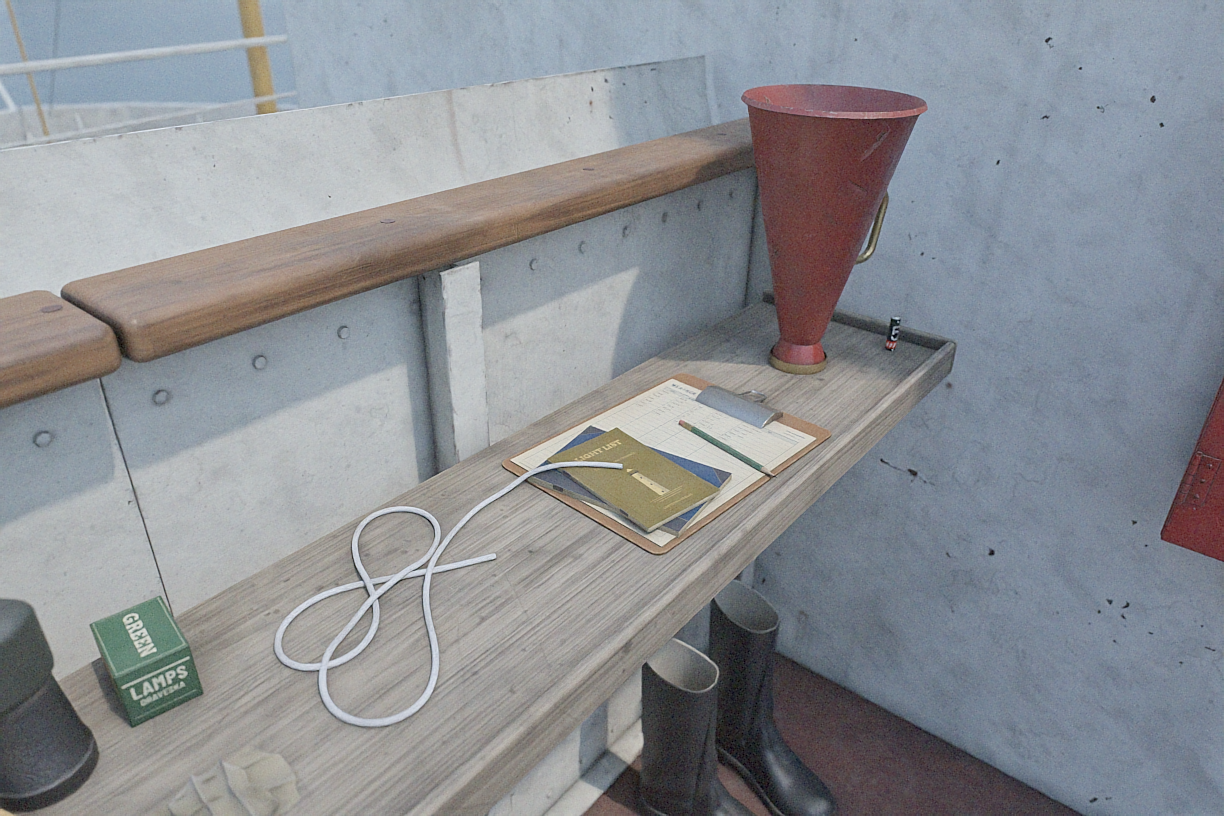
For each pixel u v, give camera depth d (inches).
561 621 27.88
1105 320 47.29
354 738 23.64
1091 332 47.97
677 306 51.36
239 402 30.14
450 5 69.77
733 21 54.70
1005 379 52.05
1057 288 48.26
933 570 60.33
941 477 57.25
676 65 53.83
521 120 44.60
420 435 37.73
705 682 54.24
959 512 57.36
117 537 28.17
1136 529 50.39
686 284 51.38
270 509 32.65
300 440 32.73
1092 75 43.46
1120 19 41.87
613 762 62.59
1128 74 42.49
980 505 56.19
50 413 25.31
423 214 33.10
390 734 23.78
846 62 51.10
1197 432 46.43
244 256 28.34
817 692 69.27
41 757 21.09
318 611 28.08
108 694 24.84
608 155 43.04
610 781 61.17
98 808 21.59
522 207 34.59
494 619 27.90
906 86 49.42
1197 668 51.11
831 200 38.37
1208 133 41.33
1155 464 48.39
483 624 27.69
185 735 23.62
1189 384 45.82
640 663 27.72
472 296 33.90
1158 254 44.52
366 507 36.55
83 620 28.16
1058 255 47.59
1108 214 45.30
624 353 48.46
